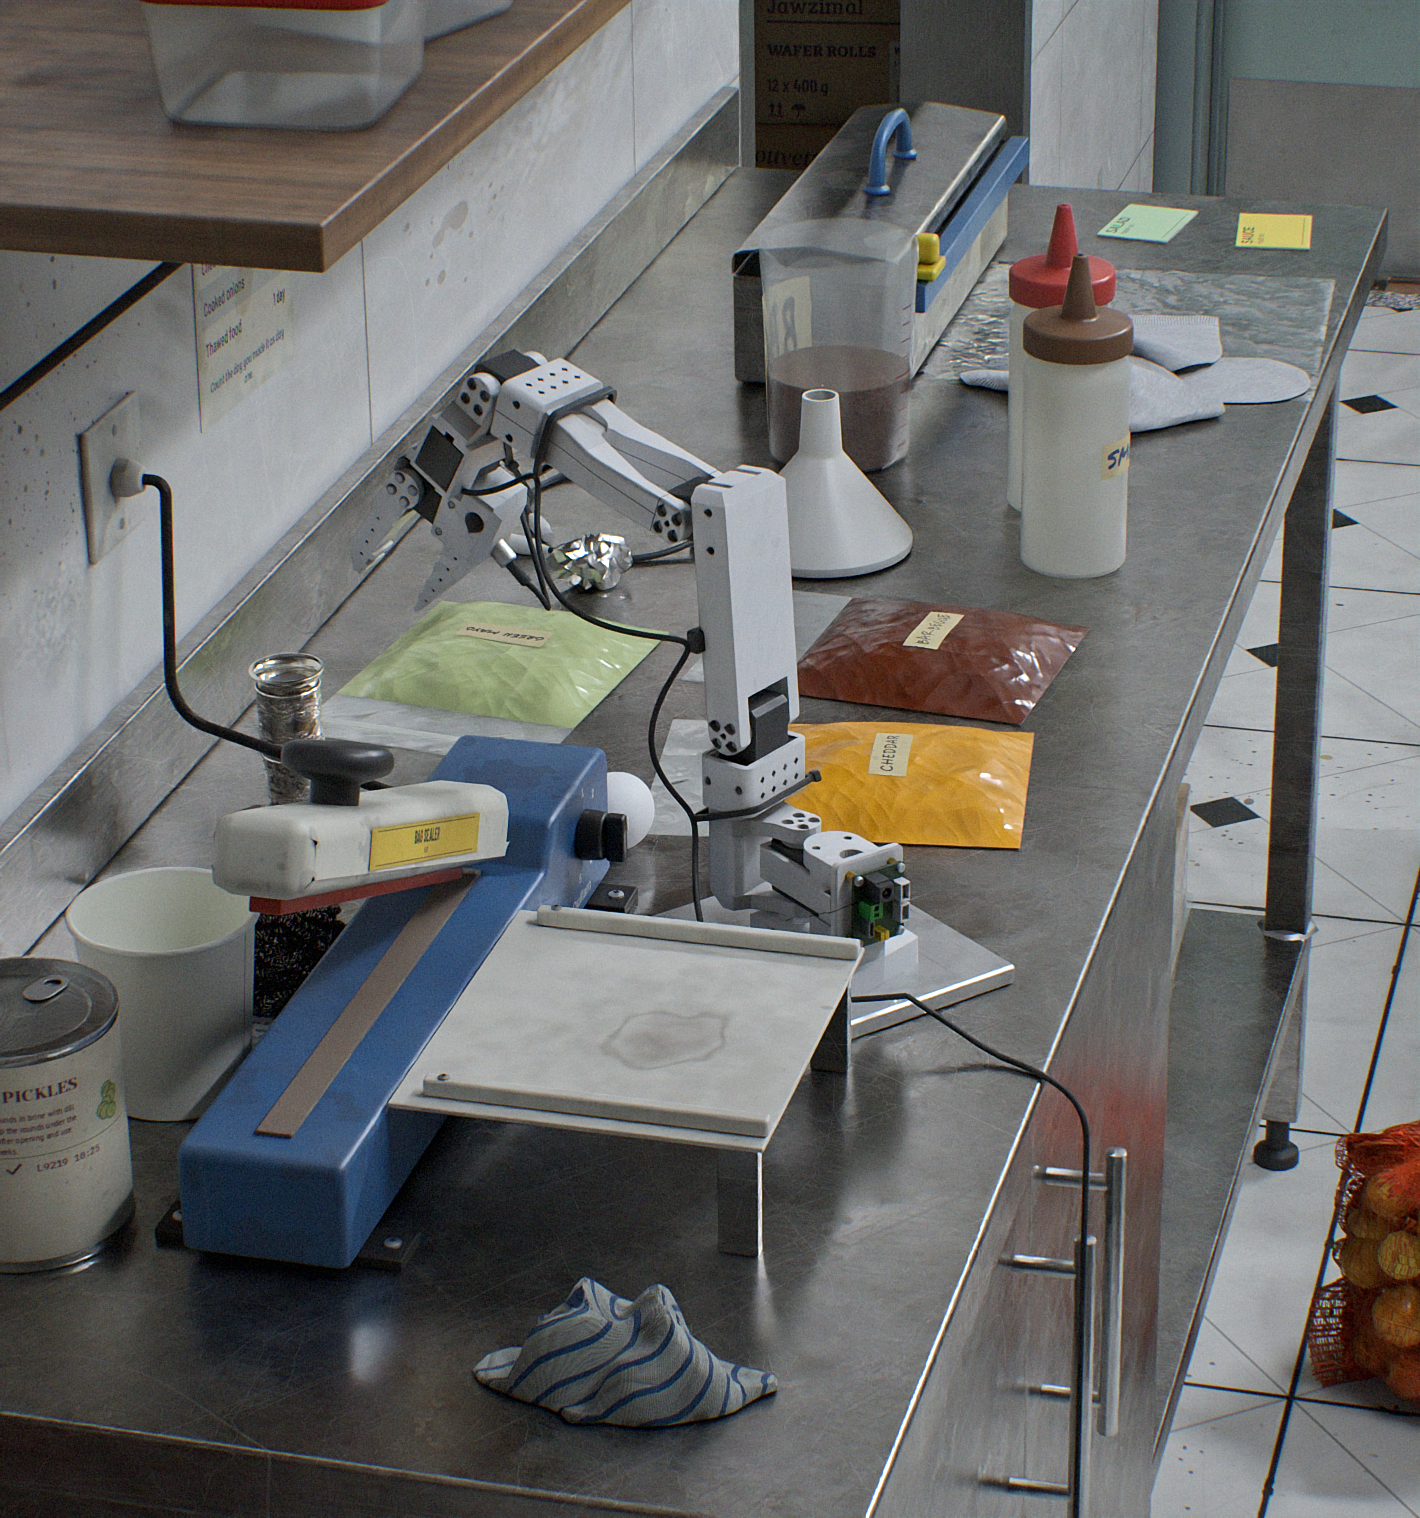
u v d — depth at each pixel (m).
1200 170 6.044
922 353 3.087
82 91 1.953
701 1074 1.971
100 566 2.337
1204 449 2.927
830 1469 1.782
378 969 2.075
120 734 2.337
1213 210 3.449
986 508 2.828
